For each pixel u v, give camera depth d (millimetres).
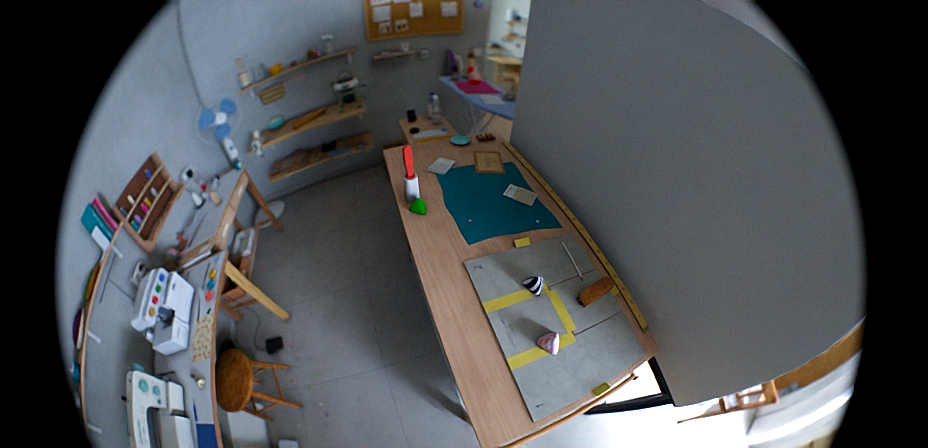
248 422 921
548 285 670
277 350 1328
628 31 322
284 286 1584
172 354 554
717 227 366
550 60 653
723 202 330
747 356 305
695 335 483
